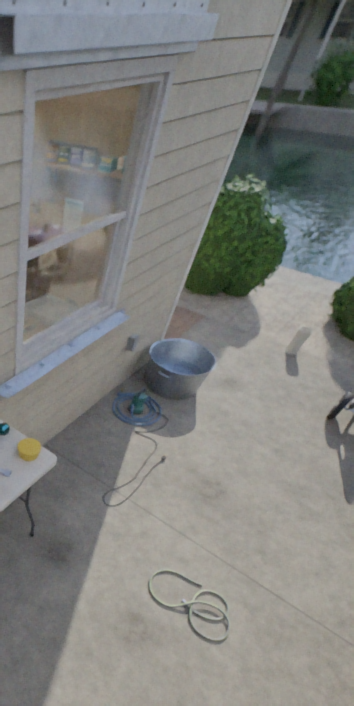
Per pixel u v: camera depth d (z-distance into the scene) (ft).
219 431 10.358
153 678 6.513
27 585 7.579
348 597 7.407
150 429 10.415
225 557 7.959
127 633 6.987
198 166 7.650
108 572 7.751
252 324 13.917
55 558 7.954
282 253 13.952
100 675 6.545
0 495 5.994
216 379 11.831
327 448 9.944
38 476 6.273
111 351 9.775
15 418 8.102
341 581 7.616
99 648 6.823
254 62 7.016
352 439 10.151
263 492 9.036
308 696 6.336
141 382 11.744
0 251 5.162
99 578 7.669
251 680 6.490
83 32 3.943
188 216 8.632
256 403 11.098
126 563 7.877
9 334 6.324
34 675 6.547
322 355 12.646
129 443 10.078
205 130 7.117
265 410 10.901
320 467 9.529
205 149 7.512
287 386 11.600
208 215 9.298
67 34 3.830
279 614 7.201
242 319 14.146
